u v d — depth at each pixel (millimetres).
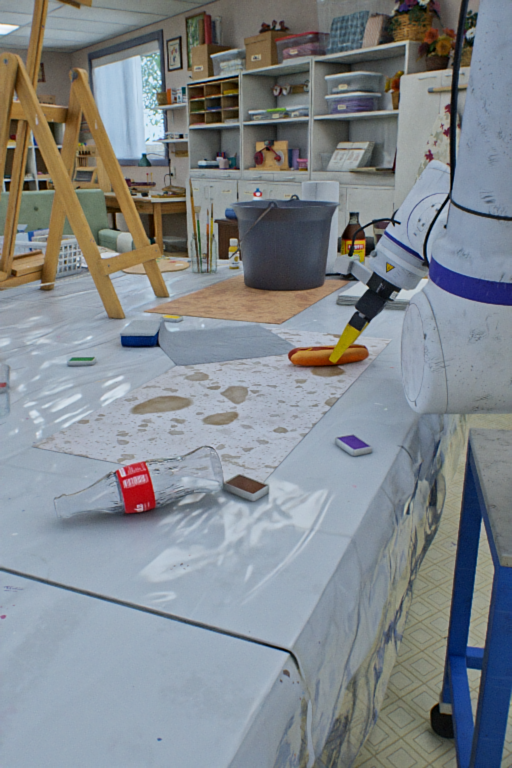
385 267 1101
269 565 618
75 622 544
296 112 5061
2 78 1434
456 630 1224
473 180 710
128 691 473
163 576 603
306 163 5079
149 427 932
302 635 533
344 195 4280
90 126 1707
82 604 565
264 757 451
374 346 1320
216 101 5556
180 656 506
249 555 634
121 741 433
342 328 1465
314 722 549
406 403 1018
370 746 1297
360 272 1149
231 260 2236
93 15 6176
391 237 1093
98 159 6902
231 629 534
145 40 6738
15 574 616
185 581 595
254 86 5081
